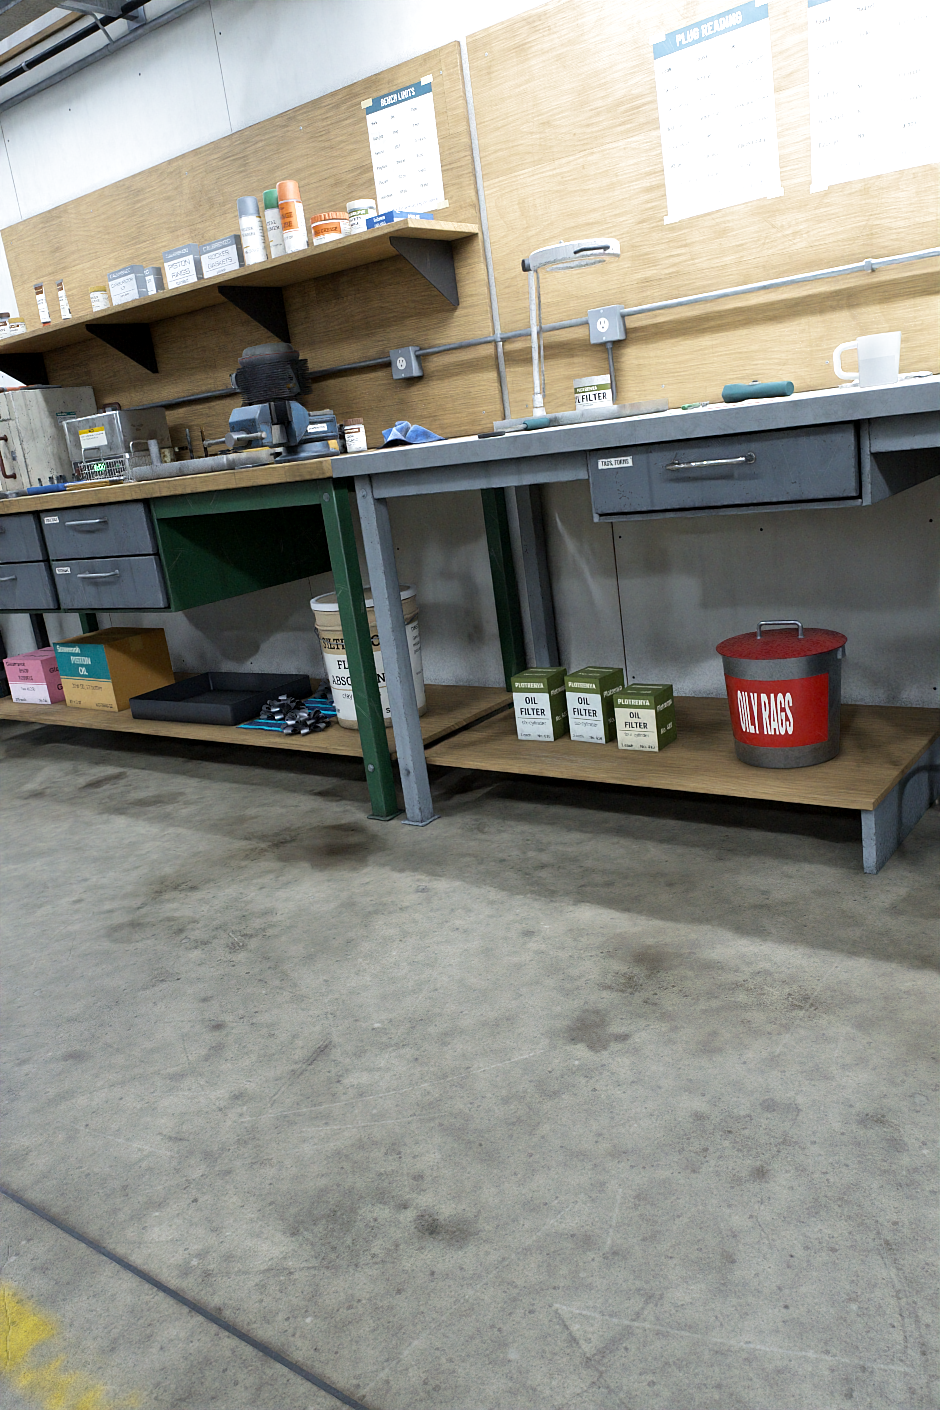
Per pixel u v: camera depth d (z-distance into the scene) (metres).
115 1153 1.574
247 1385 1.151
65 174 3.904
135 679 3.776
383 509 2.542
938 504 2.453
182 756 3.664
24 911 2.517
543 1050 1.682
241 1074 1.731
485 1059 1.680
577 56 2.637
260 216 3.147
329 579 3.682
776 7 2.344
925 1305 1.134
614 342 2.791
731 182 2.504
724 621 2.851
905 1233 1.231
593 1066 1.624
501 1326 1.181
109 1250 1.379
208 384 3.738
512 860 2.422
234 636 4.071
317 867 2.537
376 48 2.988
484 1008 1.826
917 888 2.035
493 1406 1.086
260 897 2.411
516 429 2.341
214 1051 1.809
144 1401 1.148
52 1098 1.737
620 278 2.732
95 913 2.449
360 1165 1.475
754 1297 1.173
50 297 4.121
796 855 2.248
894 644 2.601
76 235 3.930
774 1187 1.329
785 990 1.756
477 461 2.249
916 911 1.950
